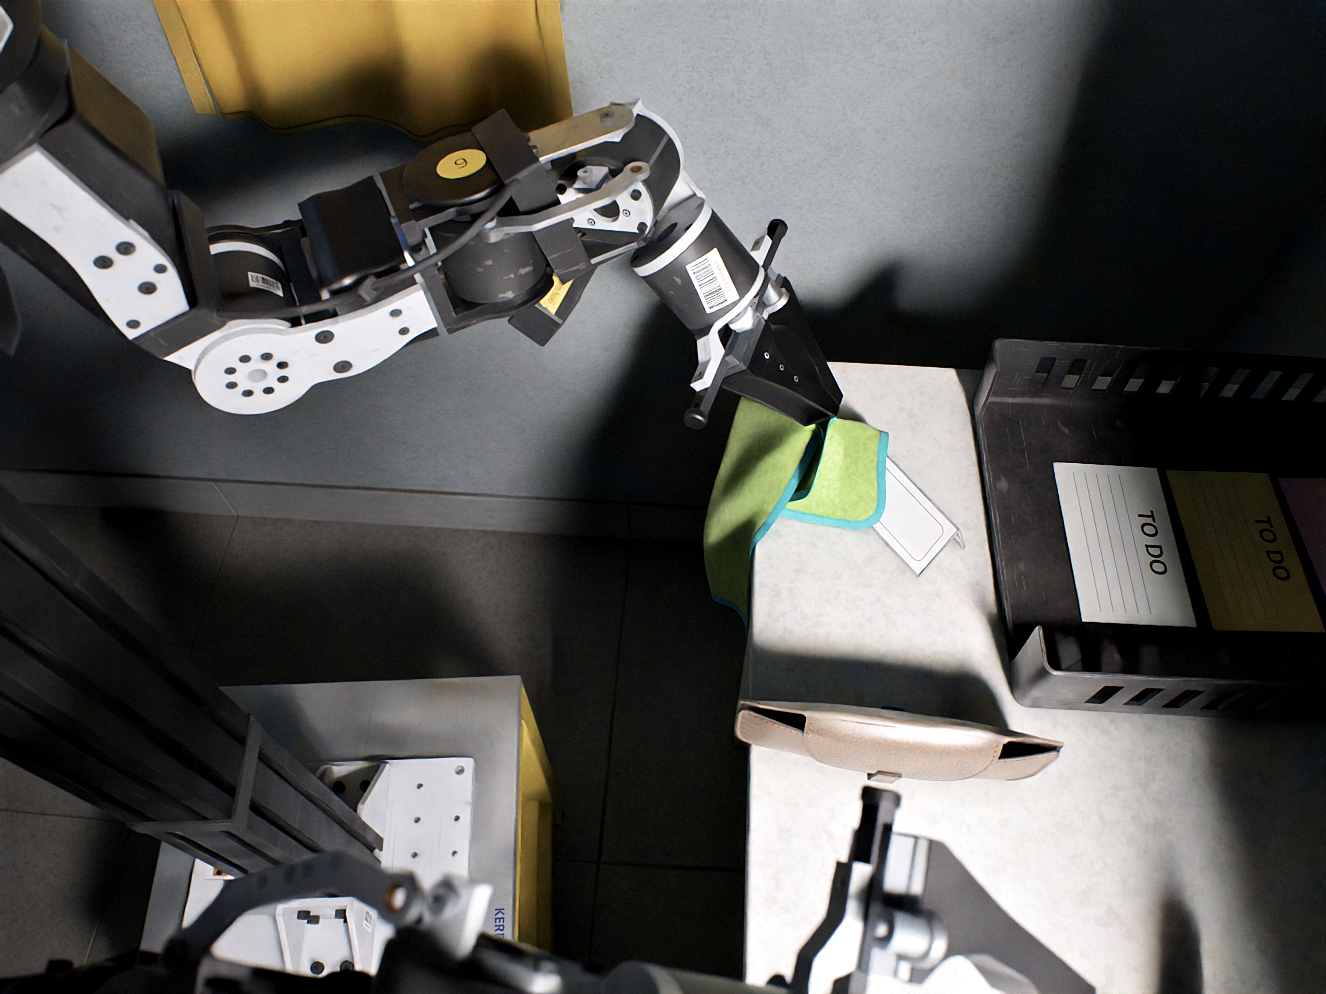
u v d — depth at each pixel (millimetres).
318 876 236
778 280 578
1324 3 729
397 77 812
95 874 1247
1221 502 655
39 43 332
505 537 1530
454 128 863
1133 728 574
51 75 335
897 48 796
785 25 786
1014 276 1005
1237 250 950
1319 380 666
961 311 1055
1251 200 897
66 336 1198
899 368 730
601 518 1478
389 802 825
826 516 655
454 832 811
